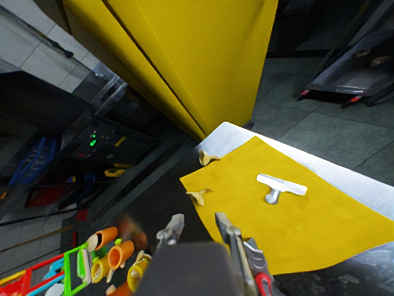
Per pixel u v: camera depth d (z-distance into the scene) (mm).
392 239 132
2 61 742
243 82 500
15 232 1476
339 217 155
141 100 1073
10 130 1039
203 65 321
